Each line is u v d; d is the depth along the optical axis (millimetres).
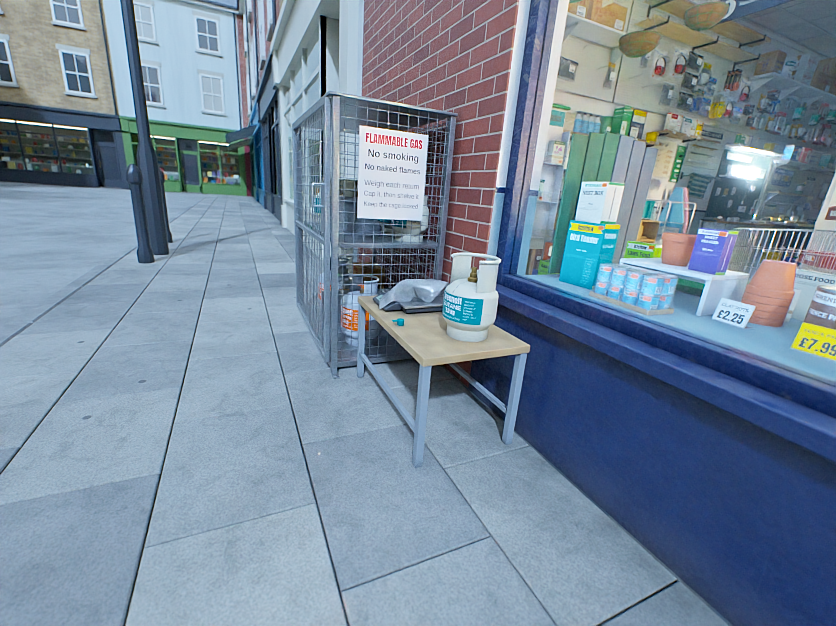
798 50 5332
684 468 1000
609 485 1215
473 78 1743
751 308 1194
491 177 1668
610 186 1499
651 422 1074
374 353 2166
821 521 764
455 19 1846
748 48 4914
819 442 734
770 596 849
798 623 807
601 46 4002
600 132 4185
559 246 1762
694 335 1077
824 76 5297
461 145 1868
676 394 1007
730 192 5672
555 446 1419
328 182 1733
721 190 5569
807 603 792
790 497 806
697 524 980
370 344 2270
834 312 1065
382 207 1846
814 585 780
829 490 751
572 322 1274
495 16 1575
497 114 1603
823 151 6385
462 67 1818
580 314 1353
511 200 1649
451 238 2011
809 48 5440
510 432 1518
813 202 6791
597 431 1243
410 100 2356
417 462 1359
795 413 784
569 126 3936
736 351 975
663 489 1055
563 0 1530
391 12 2534
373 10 2831
